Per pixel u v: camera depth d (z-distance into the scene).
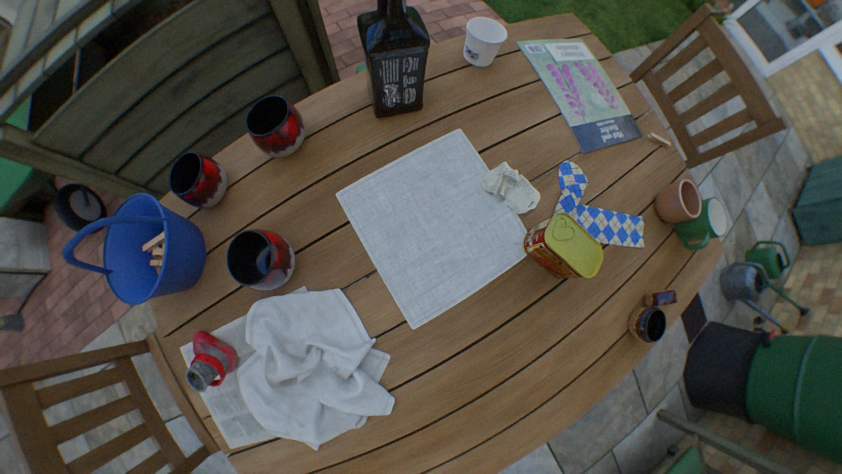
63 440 0.263
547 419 0.381
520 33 0.492
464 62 0.470
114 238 0.296
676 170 0.461
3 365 0.891
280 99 0.357
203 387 0.284
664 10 1.563
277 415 0.368
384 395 0.370
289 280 0.403
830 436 0.357
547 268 0.402
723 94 0.476
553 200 0.435
